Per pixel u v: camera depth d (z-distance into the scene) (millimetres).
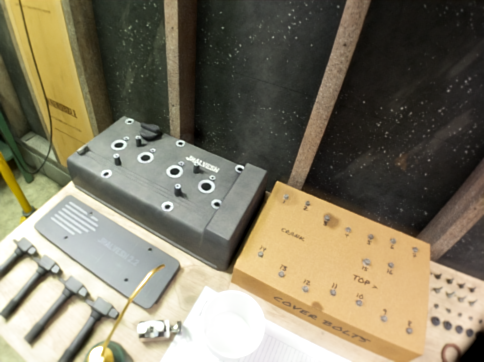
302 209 706
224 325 557
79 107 1148
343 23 522
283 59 714
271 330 561
